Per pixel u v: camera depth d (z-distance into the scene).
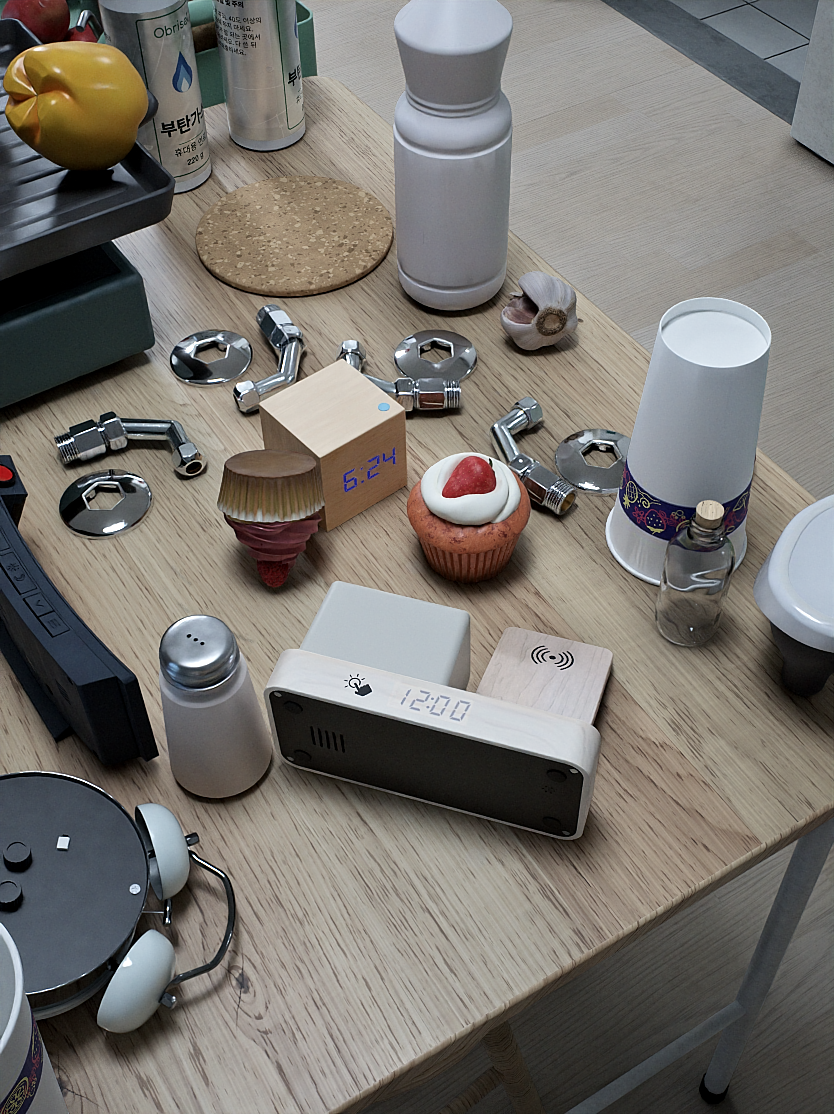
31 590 0.724
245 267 1.044
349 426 0.834
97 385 0.967
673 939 1.441
